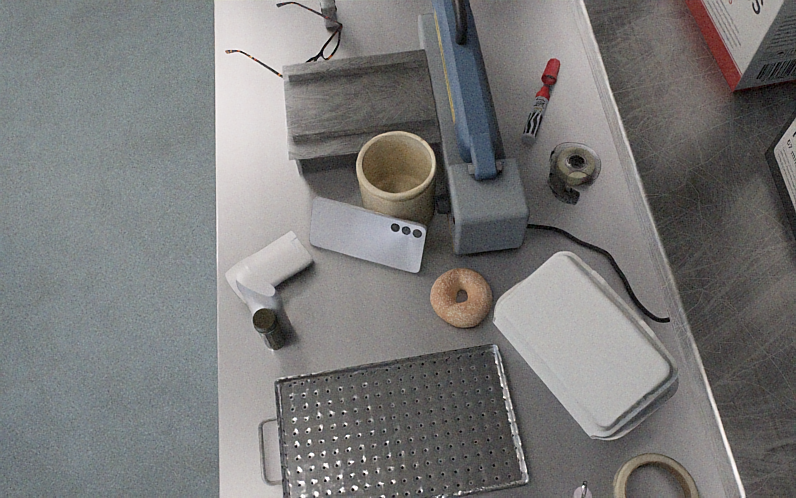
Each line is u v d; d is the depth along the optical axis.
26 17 2.556
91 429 1.884
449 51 1.085
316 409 0.974
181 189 2.215
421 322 1.032
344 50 1.267
